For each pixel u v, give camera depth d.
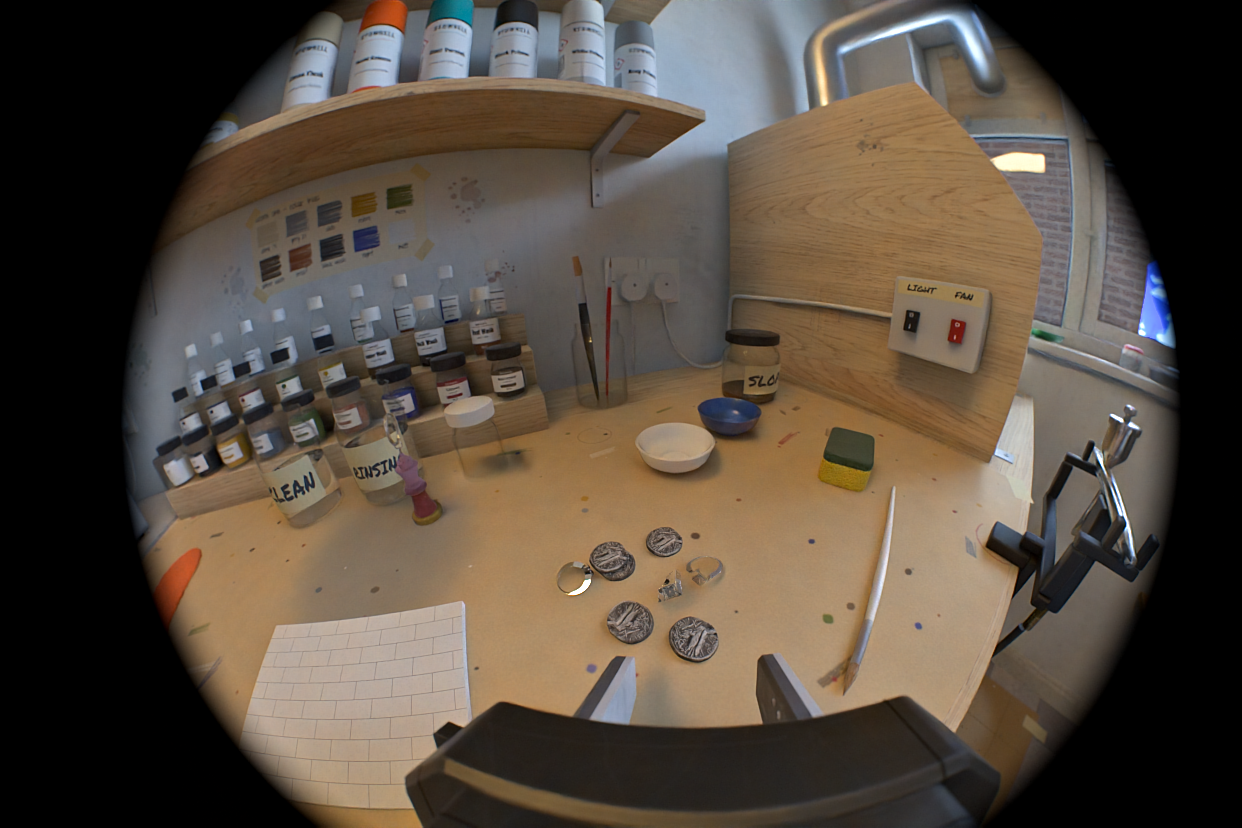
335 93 0.168
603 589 0.167
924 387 0.308
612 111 0.280
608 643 0.135
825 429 0.344
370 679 0.089
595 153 0.383
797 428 0.349
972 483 0.217
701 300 0.603
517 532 0.209
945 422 0.289
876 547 0.176
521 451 0.319
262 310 0.240
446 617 0.134
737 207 0.503
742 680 0.113
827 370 0.440
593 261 0.479
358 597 0.136
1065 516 0.387
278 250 0.226
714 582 0.169
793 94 0.494
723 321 0.647
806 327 0.456
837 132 0.287
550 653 0.127
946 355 0.247
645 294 0.512
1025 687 0.371
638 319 0.556
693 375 0.557
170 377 0.148
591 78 0.254
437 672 0.104
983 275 0.208
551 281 0.461
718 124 0.464
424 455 0.305
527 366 0.379
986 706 0.398
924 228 0.250
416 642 0.116
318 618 0.112
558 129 0.312
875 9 0.226
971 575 0.133
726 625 0.142
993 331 0.215
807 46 0.380
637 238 0.497
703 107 0.437
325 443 0.244
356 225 0.283
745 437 0.334
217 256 0.161
